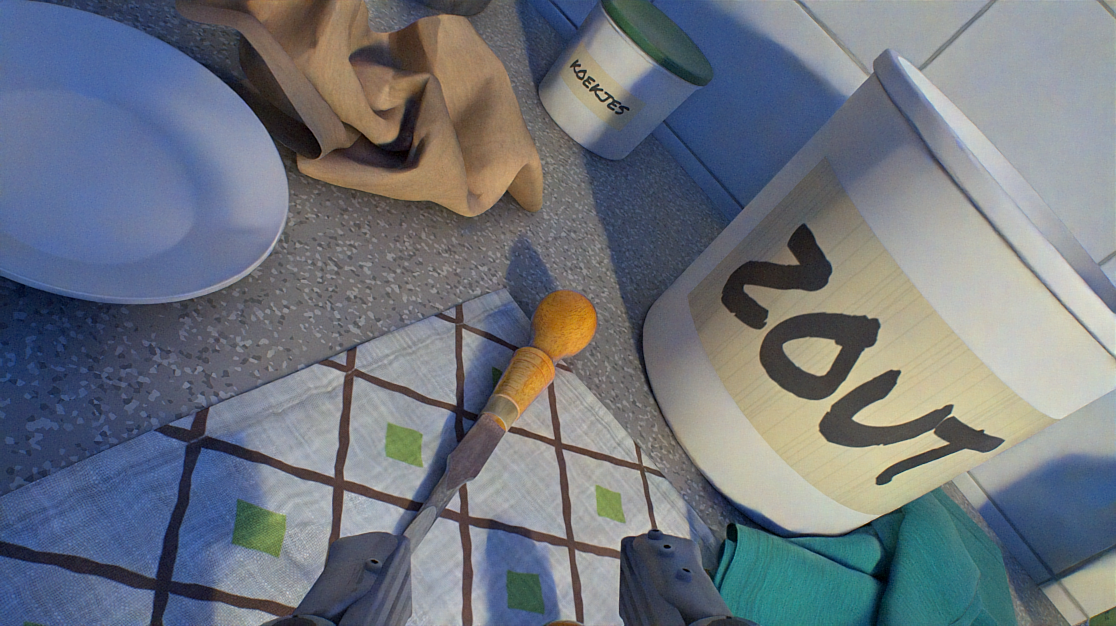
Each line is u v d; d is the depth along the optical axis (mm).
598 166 570
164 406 244
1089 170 542
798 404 365
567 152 552
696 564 126
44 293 240
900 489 381
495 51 587
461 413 327
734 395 385
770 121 653
